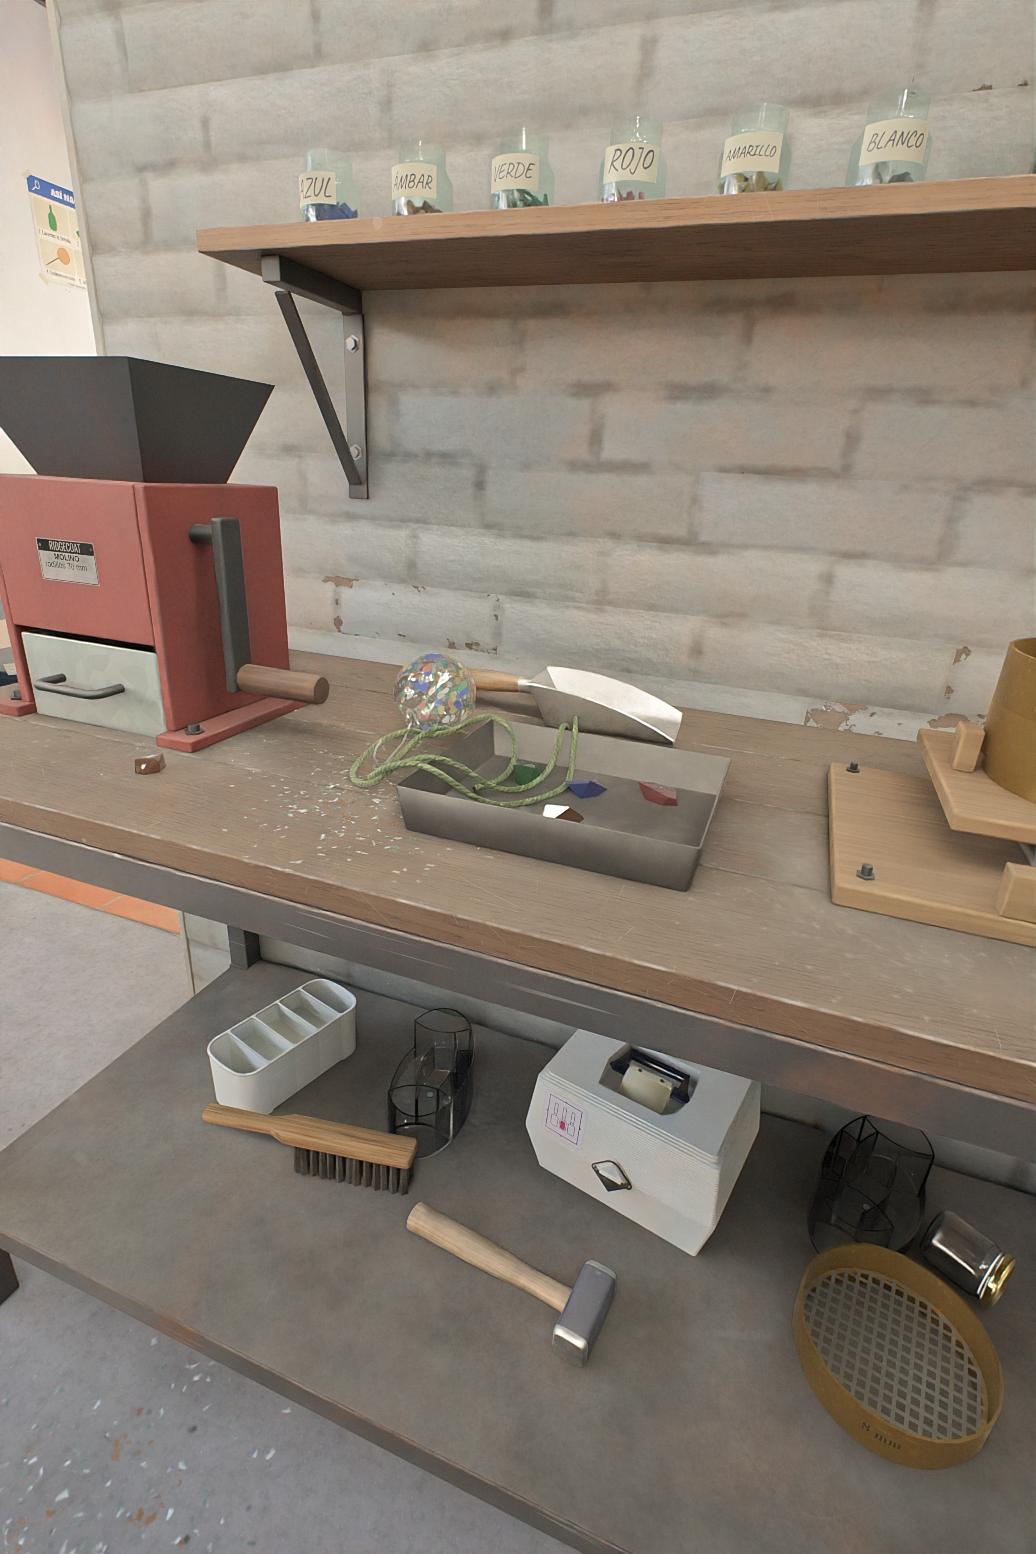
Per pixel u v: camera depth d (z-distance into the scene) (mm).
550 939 468
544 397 922
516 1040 1262
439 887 518
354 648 1138
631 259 751
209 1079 1148
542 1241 932
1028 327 735
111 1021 1537
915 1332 835
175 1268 878
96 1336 987
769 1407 776
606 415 902
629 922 489
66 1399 920
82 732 770
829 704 925
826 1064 428
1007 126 691
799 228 636
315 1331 822
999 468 780
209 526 713
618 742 712
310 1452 883
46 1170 989
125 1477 853
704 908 510
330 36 867
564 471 943
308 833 584
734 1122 912
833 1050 425
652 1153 895
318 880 522
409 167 761
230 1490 847
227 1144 1041
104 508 683
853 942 481
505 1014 1281
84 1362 958
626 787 695
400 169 765
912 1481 724
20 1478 847
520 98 821
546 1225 953
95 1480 849
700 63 755
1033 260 686
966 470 790
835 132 736
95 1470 857
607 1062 995
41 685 744
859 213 602
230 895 558
